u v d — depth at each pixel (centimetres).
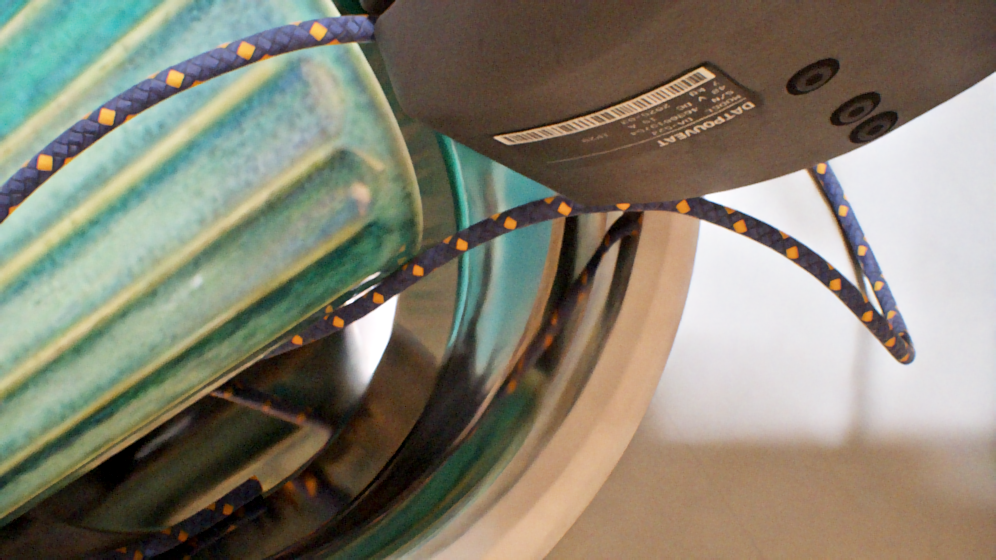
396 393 36.3
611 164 27.3
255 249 29.8
